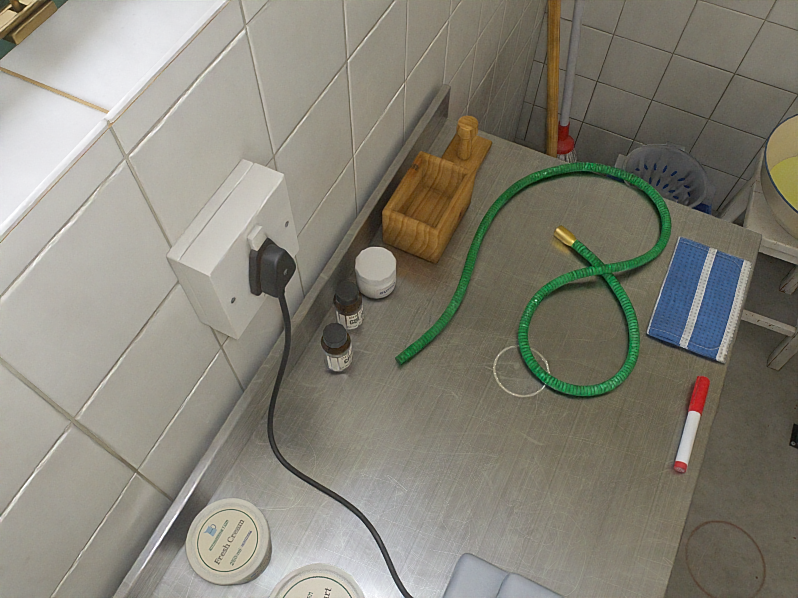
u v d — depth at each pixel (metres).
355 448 0.831
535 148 2.081
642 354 0.896
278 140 0.647
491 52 1.324
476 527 0.785
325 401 0.861
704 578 1.503
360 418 0.850
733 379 1.744
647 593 0.750
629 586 0.753
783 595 1.485
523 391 0.869
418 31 0.887
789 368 1.760
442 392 0.868
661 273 0.960
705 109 1.698
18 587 0.540
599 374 0.882
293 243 0.665
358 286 0.932
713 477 1.616
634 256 0.974
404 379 0.877
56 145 0.416
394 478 0.813
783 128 1.438
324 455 0.826
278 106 0.620
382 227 0.952
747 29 1.486
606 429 0.845
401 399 0.863
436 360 0.890
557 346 0.902
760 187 1.473
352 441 0.835
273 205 0.589
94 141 0.419
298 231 0.785
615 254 0.975
